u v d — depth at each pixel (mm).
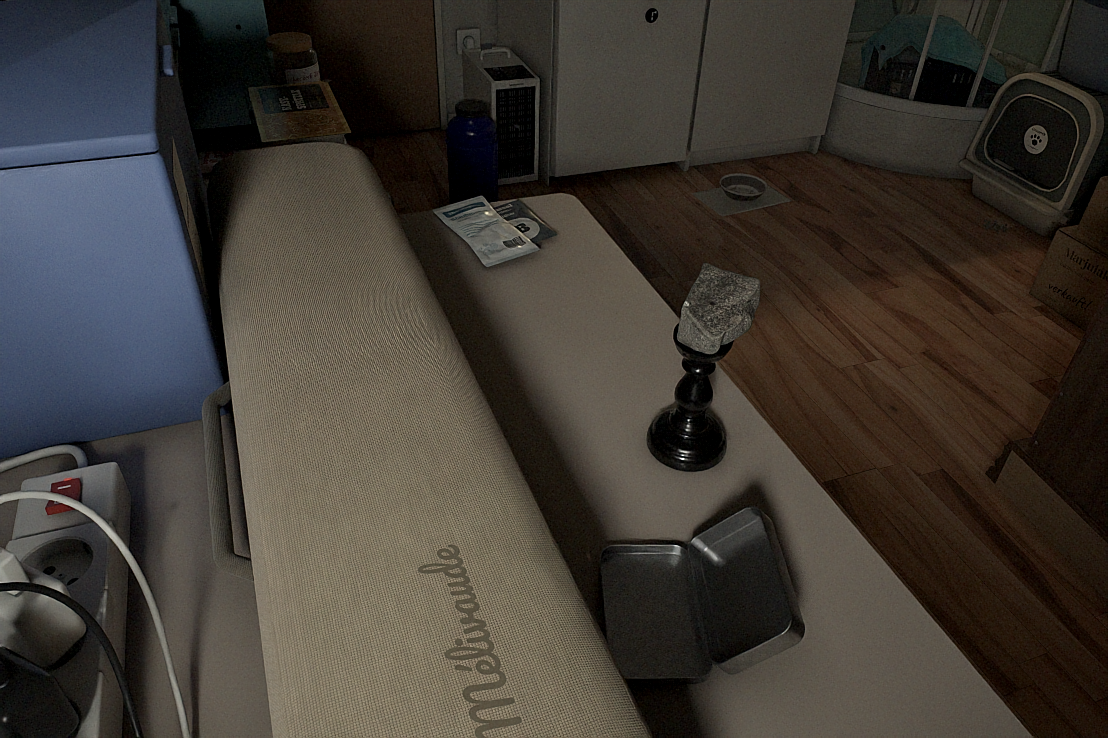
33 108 522
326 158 759
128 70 582
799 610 460
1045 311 2166
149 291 554
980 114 2669
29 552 475
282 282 592
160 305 562
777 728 449
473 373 538
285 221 663
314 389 499
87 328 554
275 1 2555
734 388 680
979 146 2625
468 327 735
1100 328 1375
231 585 510
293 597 385
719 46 2532
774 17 2540
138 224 526
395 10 2692
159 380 595
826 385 1888
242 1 1466
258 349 530
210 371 605
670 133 2651
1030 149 2477
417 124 2940
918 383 1906
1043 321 2128
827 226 2499
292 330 546
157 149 506
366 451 459
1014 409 1843
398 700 343
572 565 531
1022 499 1591
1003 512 1596
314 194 702
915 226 2519
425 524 419
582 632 377
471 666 357
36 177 489
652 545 536
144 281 549
